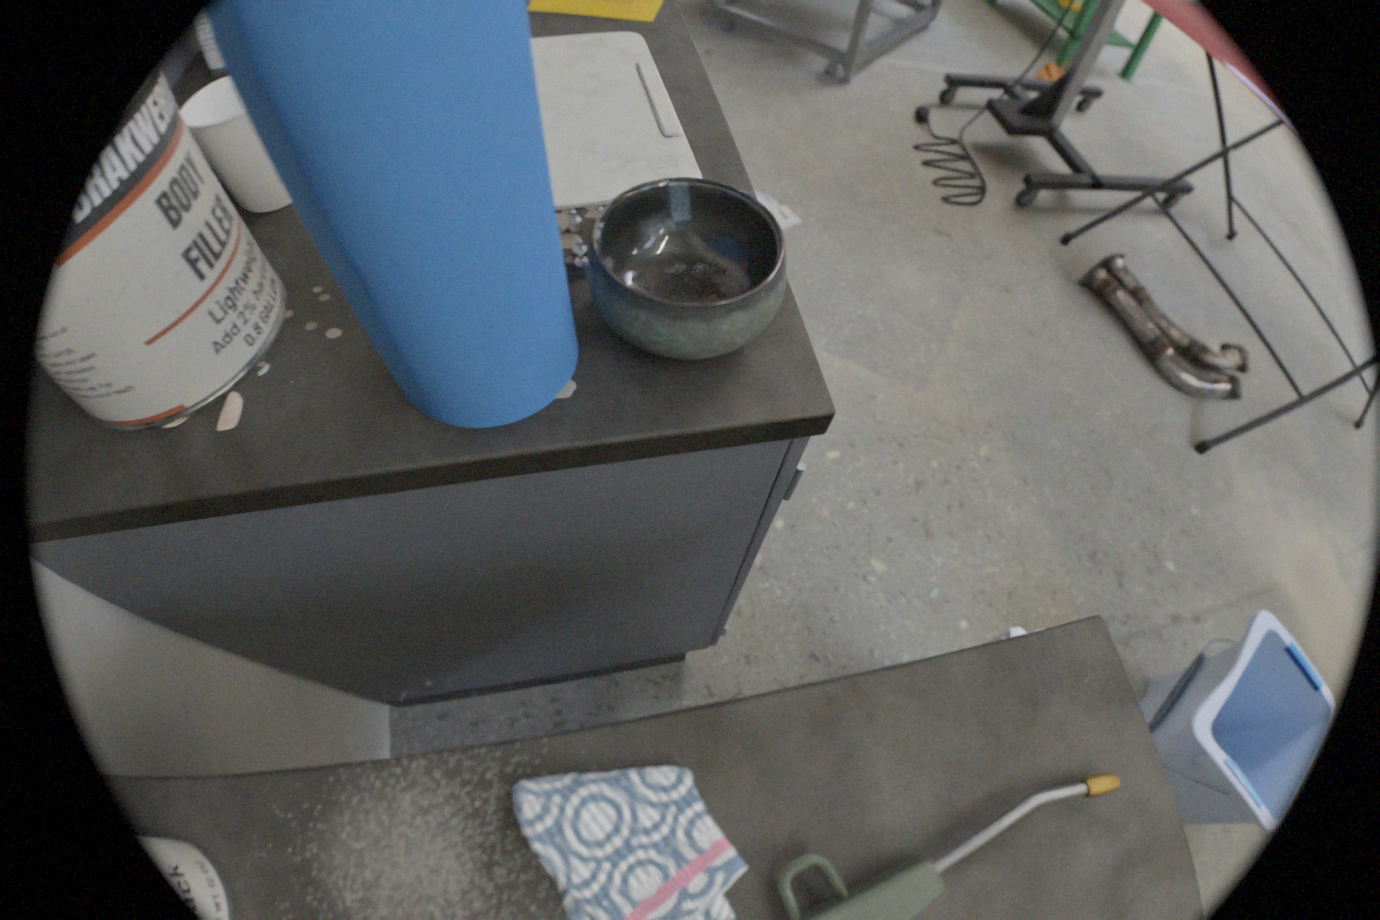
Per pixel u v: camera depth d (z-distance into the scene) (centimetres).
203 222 30.0
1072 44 247.2
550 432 36.0
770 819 26.8
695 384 38.6
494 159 22.5
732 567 67.4
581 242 42.0
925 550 132.0
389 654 72.9
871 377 155.1
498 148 22.3
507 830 25.7
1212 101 275.1
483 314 28.1
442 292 26.0
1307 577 135.4
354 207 21.6
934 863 25.1
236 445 34.0
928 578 128.8
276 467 33.5
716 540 58.3
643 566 61.0
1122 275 173.3
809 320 163.3
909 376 156.2
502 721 108.6
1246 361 159.9
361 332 38.8
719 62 230.6
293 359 37.3
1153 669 121.6
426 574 51.6
